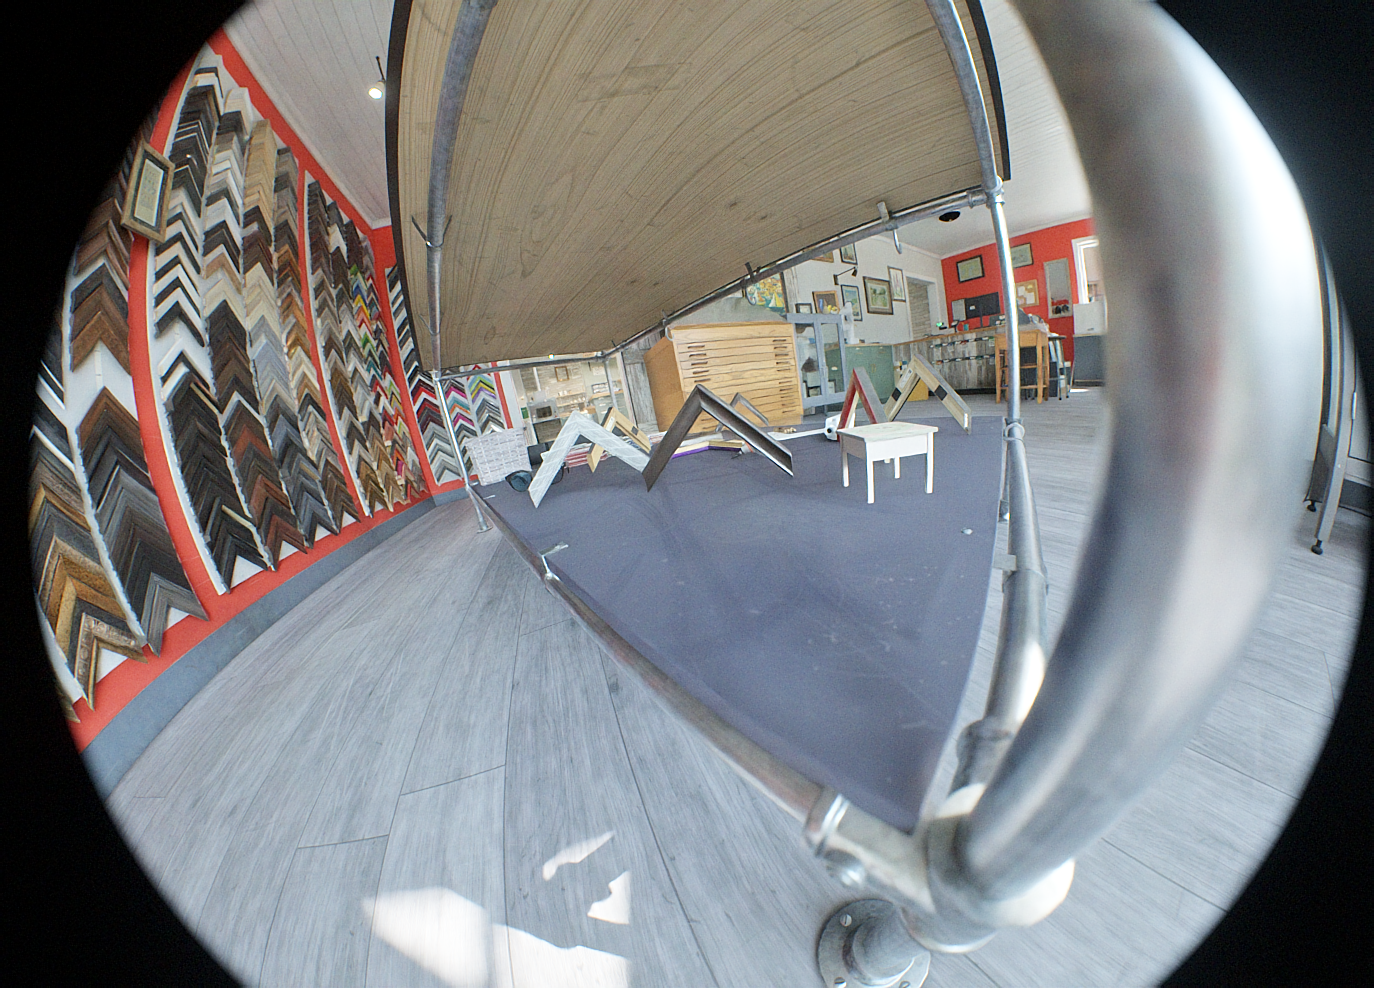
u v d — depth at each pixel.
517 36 0.168
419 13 0.100
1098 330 2.988
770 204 0.617
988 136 0.294
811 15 0.183
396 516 1.894
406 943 0.118
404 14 0.093
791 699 0.116
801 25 0.198
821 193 0.581
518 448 1.090
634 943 0.154
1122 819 0.119
